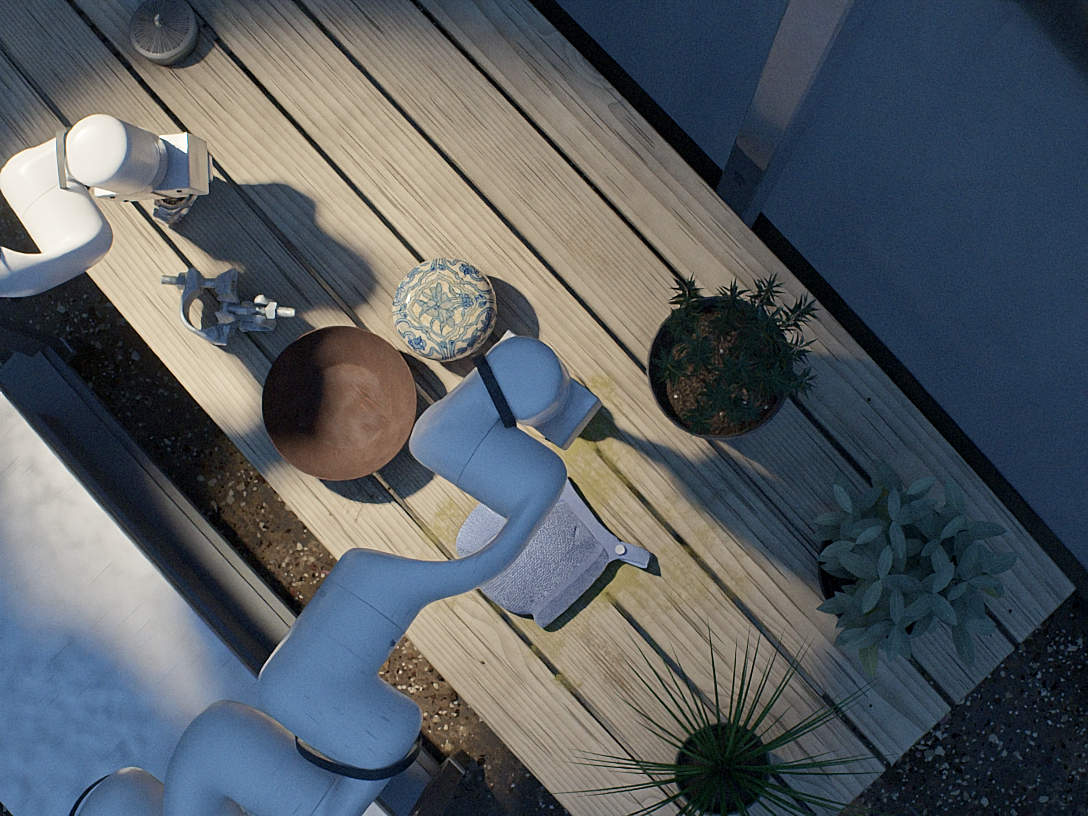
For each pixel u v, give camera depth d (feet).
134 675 5.981
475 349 5.662
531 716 5.717
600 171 5.874
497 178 5.881
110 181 4.854
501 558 4.331
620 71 7.974
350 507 5.794
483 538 5.682
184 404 8.427
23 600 6.015
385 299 5.854
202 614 6.085
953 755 8.175
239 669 5.974
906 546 4.935
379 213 7.748
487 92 5.909
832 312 8.173
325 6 5.954
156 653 5.986
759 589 5.734
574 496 5.735
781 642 5.719
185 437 8.413
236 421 5.830
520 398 4.390
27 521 6.040
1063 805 8.135
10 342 7.337
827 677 5.702
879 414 5.776
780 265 5.829
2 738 5.972
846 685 5.698
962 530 4.865
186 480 8.394
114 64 5.958
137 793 4.702
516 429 4.461
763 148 6.139
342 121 5.914
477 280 5.626
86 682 5.983
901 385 8.103
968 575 4.852
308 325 5.853
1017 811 8.140
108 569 6.017
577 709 5.715
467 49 5.931
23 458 6.061
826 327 5.806
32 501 6.046
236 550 7.764
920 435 5.766
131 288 5.882
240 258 5.880
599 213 5.861
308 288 5.864
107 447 7.693
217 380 5.845
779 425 5.781
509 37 5.925
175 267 5.884
